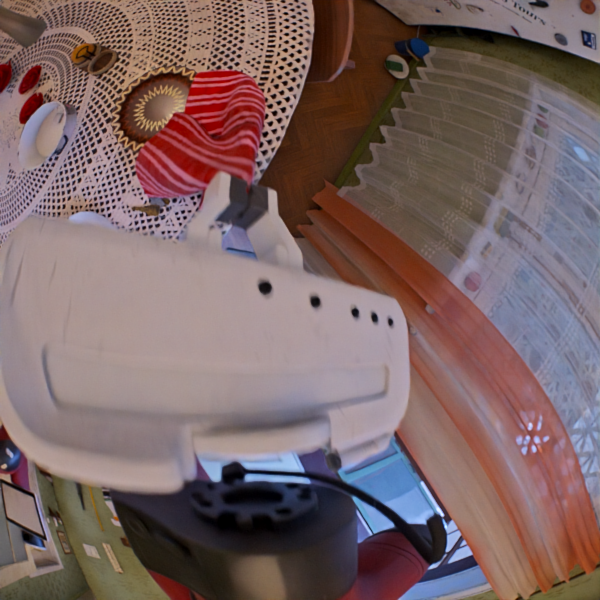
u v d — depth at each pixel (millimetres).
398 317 149
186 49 201
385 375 131
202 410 71
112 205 323
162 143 234
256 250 132
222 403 76
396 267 833
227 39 212
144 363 65
